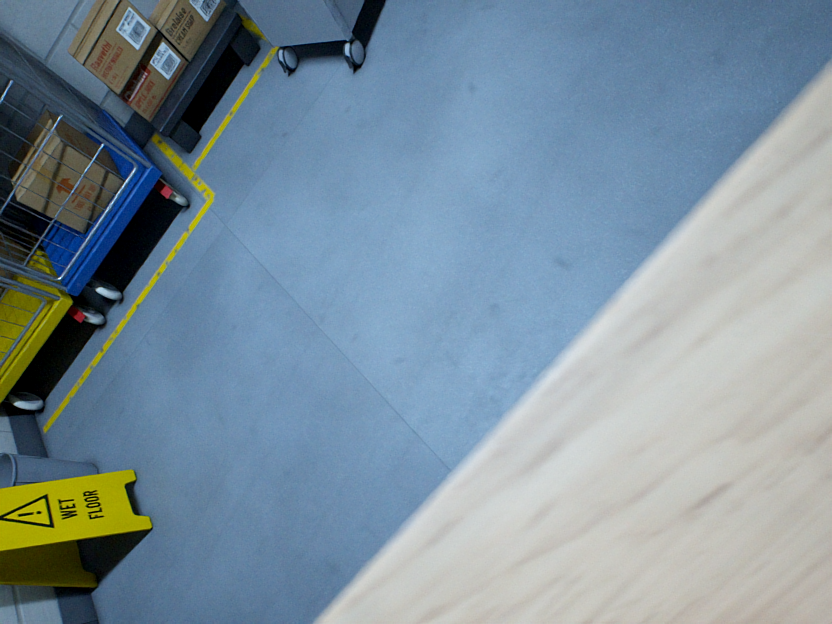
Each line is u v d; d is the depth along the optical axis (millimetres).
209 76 2023
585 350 97
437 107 1352
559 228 1081
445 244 1225
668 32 1066
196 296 1704
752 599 75
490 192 1195
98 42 1628
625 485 88
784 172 87
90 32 1653
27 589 1471
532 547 93
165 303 1790
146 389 1718
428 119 1358
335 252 1412
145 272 1912
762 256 86
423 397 1149
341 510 1186
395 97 1445
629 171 1033
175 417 1598
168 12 1712
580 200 1072
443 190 1270
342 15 1430
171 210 1927
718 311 87
